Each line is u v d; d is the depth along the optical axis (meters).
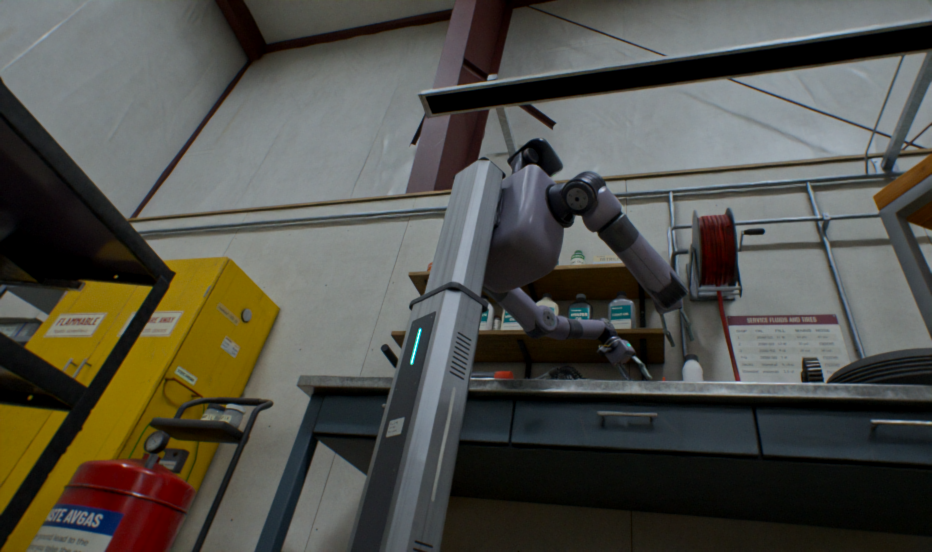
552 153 1.630
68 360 2.335
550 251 1.356
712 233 2.029
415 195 3.161
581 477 1.530
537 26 5.792
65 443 1.234
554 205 1.379
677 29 5.064
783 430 1.253
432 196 3.132
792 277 2.228
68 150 4.807
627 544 1.768
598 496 1.662
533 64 5.324
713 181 2.667
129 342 1.395
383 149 5.064
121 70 5.342
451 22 4.390
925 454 1.153
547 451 1.391
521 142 4.600
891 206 0.836
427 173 3.480
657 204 2.664
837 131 3.761
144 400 2.079
